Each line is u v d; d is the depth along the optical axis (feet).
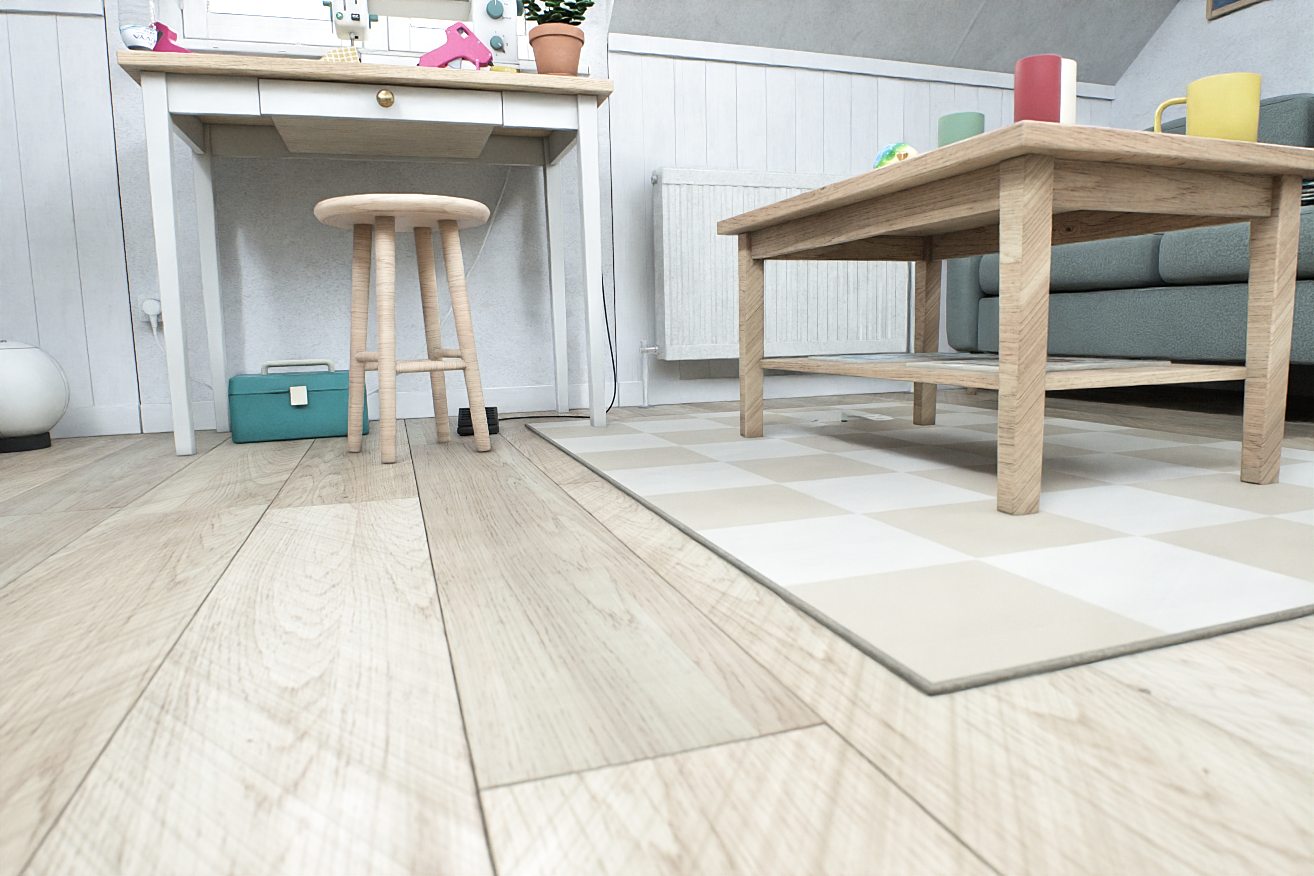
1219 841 1.091
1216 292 5.318
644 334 7.561
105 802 1.248
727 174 7.227
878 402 7.398
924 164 3.089
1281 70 7.171
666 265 7.177
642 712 1.532
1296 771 1.252
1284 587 2.057
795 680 1.655
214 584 2.384
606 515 3.168
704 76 7.434
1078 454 4.198
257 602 2.208
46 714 1.549
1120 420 5.716
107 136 6.013
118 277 6.156
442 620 2.053
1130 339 5.986
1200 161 2.879
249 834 1.167
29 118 5.836
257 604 2.191
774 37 7.473
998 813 1.180
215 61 4.730
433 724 1.499
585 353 7.405
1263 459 3.297
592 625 1.991
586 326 5.832
